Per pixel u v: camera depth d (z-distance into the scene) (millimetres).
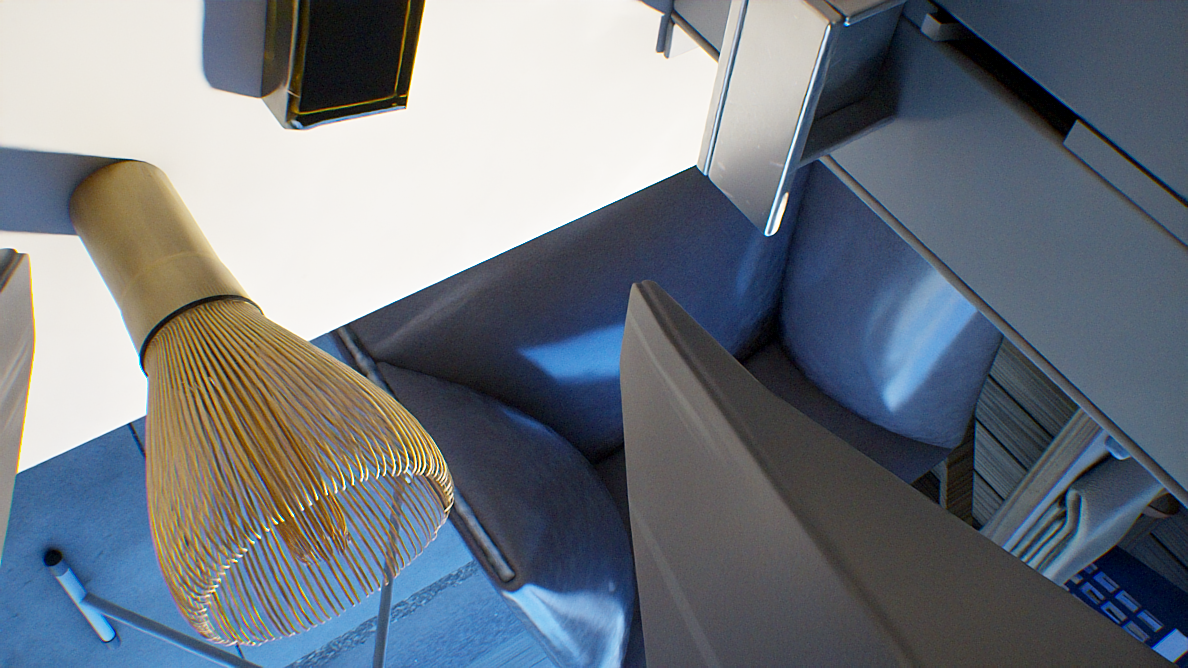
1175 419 243
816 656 91
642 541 131
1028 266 260
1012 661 80
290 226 311
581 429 1497
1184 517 1923
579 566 1225
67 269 277
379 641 2013
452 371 1257
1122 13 212
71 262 276
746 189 248
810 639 92
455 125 320
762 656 100
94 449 1727
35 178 252
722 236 1327
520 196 363
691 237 1300
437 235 352
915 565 90
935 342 1397
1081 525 1436
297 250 320
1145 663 82
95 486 1794
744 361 1704
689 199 1277
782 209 244
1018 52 236
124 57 243
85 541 1885
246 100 271
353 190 315
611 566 1343
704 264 1337
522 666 3877
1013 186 253
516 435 1232
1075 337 257
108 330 300
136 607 2130
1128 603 1961
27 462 319
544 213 378
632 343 137
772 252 1430
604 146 370
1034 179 247
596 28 325
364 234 332
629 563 1449
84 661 2163
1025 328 269
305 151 294
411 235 345
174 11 242
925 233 285
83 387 310
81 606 1975
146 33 242
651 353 129
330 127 293
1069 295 253
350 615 2723
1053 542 1499
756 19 220
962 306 1321
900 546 92
